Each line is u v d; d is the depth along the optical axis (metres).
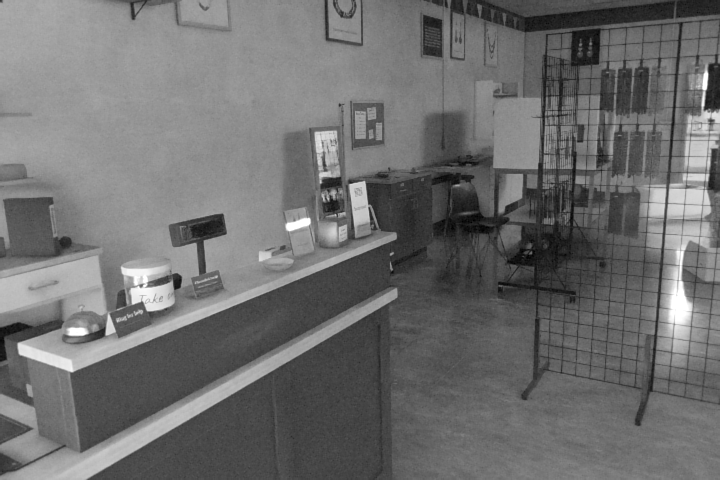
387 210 5.793
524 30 10.296
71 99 3.395
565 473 2.595
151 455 1.341
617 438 2.854
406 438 2.906
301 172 5.279
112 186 3.670
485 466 2.662
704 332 4.127
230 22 4.362
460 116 8.226
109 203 3.662
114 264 3.730
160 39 3.878
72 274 3.008
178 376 1.388
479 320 4.483
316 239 5.099
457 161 7.930
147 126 3.851
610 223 3.085
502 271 5.794
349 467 2.127
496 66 9.205
